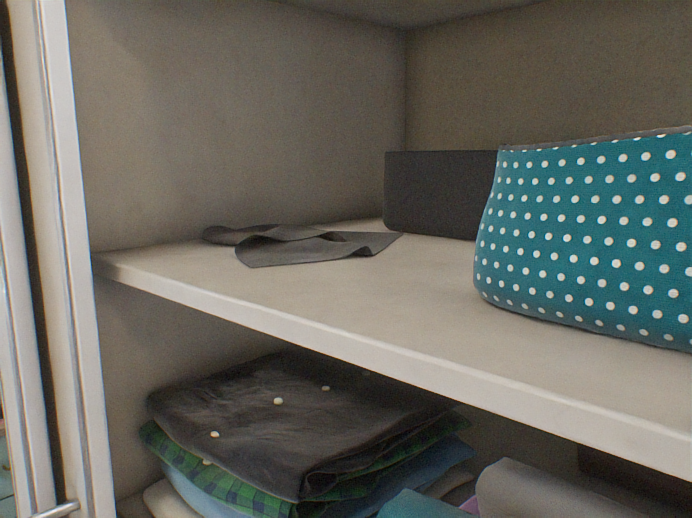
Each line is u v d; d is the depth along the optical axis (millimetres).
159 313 662
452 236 652
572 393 238
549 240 318
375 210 895
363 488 526
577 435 232
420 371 287
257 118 721
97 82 582
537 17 742
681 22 629
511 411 253
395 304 380
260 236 612
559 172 317
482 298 392
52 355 565
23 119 525
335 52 797
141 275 502
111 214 609
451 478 654
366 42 836
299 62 756
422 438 599
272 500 487
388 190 709
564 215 313
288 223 777
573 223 308
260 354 772
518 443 769
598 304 299
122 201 615
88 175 587
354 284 439
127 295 632
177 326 680
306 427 554
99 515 546
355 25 817
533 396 244
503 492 470
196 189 675
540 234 323
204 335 707
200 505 565
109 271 551
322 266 510
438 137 878
